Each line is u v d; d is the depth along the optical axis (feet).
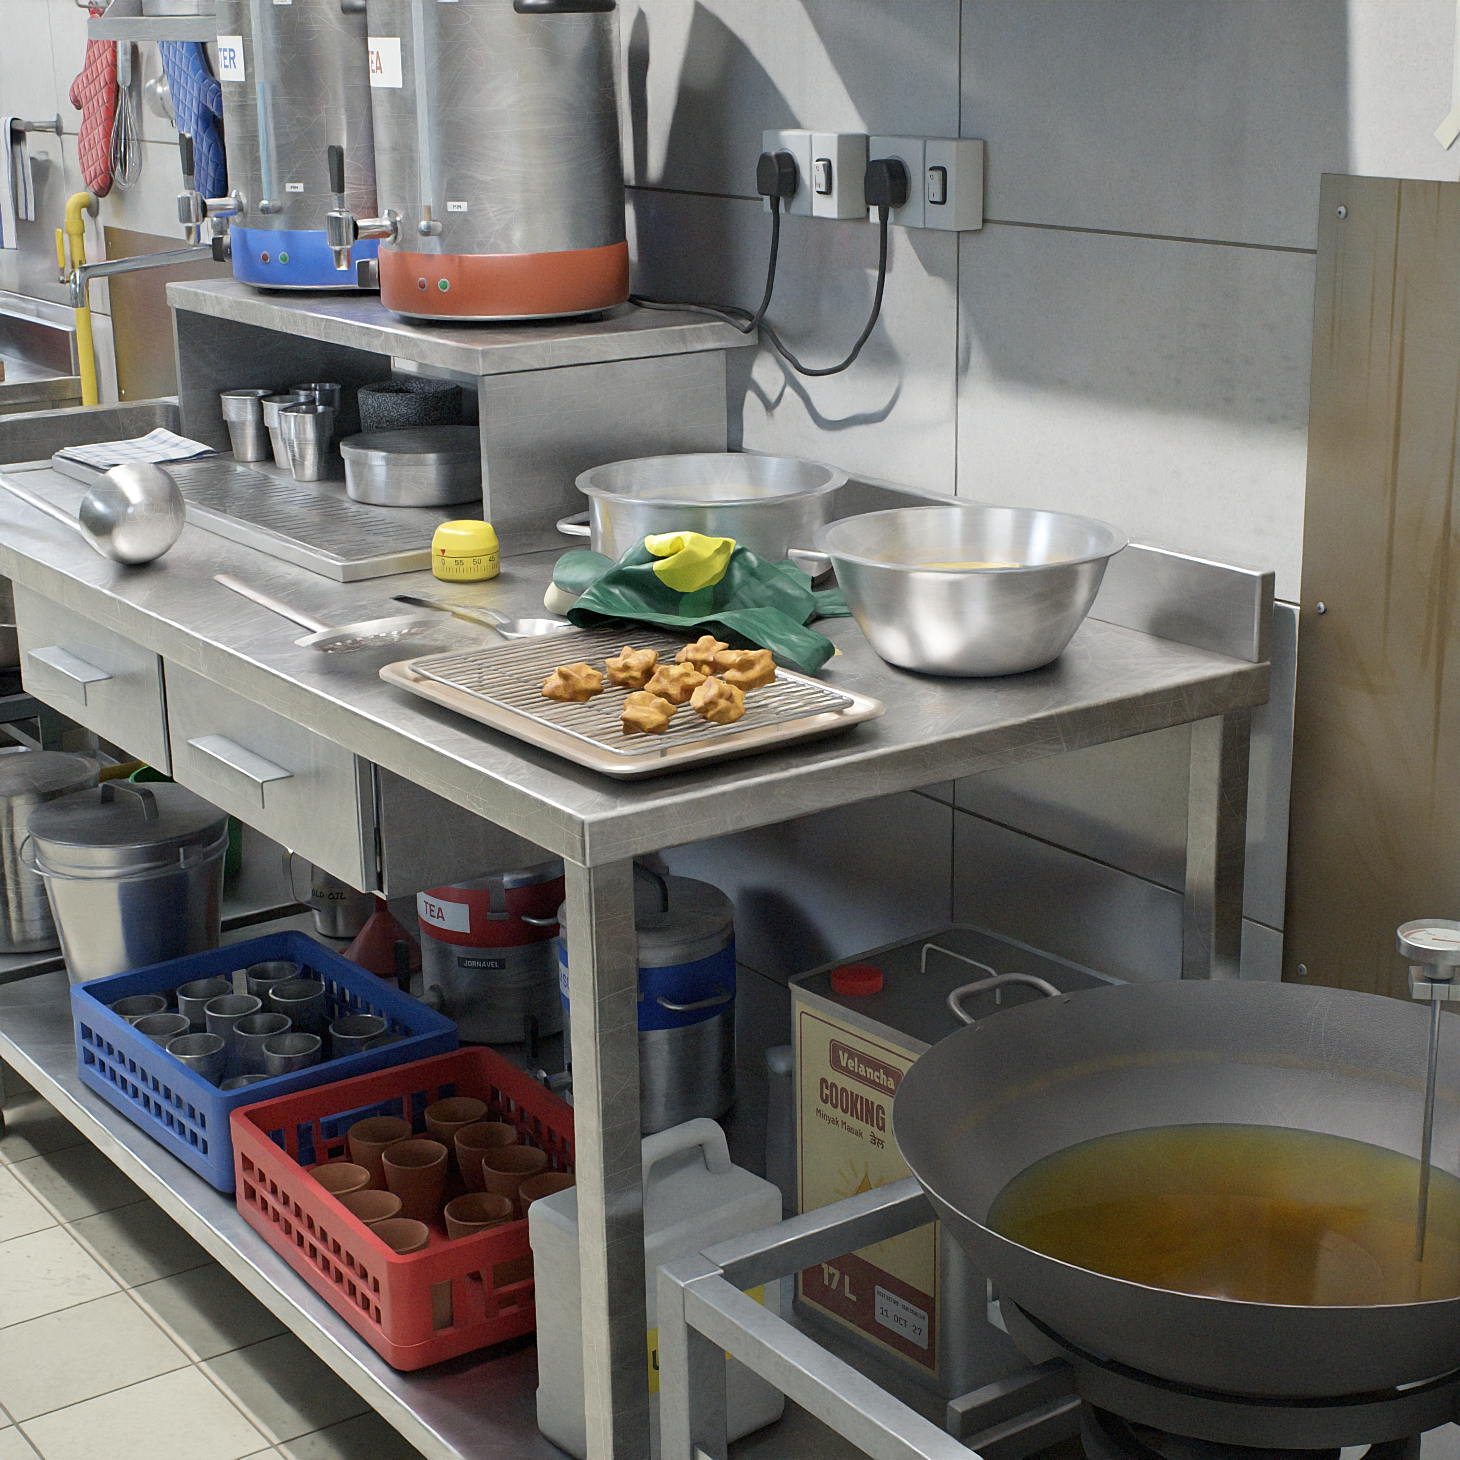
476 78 8.426
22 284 15.068
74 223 13.827
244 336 10.540
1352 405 6.734
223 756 7.414
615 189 8.818
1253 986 6.523
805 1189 7.726
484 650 6.981
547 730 6.468
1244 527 7.154
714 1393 6.149
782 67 8.544
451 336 8.547
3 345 15.098
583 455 8.603
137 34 11.026
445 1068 8.861
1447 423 6.484
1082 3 7.312
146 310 13.525
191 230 9.640
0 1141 10.673
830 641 6.986
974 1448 7.144
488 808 6.185
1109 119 7.305
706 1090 9.151
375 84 8.684
